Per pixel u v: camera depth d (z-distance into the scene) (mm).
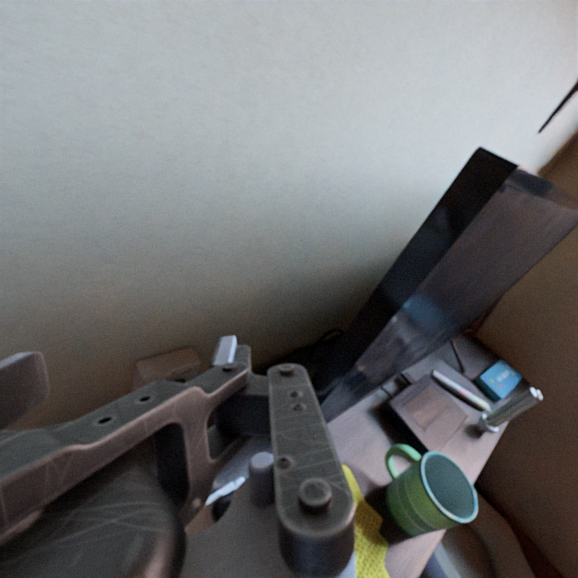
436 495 478
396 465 538
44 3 142
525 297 952
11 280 218
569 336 887
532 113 538
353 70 264
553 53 440
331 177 343
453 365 846
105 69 170
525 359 978
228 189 273
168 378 372
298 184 320
